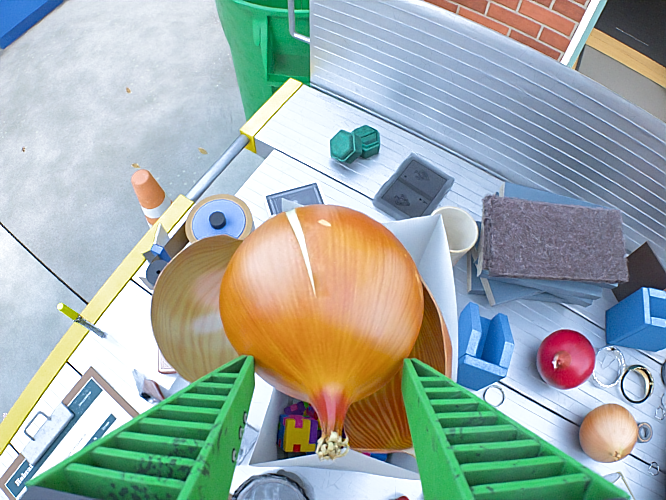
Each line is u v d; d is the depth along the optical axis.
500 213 0.522
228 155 0.737
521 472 0.088
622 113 0.494
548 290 0.563
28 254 1.600
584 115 0.534
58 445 0.511
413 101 0.701
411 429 0.135
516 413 0.550
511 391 0.564
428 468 0.108
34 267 1.576
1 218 1.673
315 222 0.153
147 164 1.795
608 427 0.470
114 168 1.786
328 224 0.152
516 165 0.681
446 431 0.105
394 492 0.507
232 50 1.324
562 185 0.654
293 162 0.724
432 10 0.551
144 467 0.089
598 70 2.143
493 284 0.590
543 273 0.499
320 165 0.722
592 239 0.510
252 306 0.149
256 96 1.459
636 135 0.504
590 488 0.079
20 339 1.444
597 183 0.606
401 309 0.151
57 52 2.156
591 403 0.553
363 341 0.144
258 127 0.755
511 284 0.590
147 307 0.610
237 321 0.155
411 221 0.294
